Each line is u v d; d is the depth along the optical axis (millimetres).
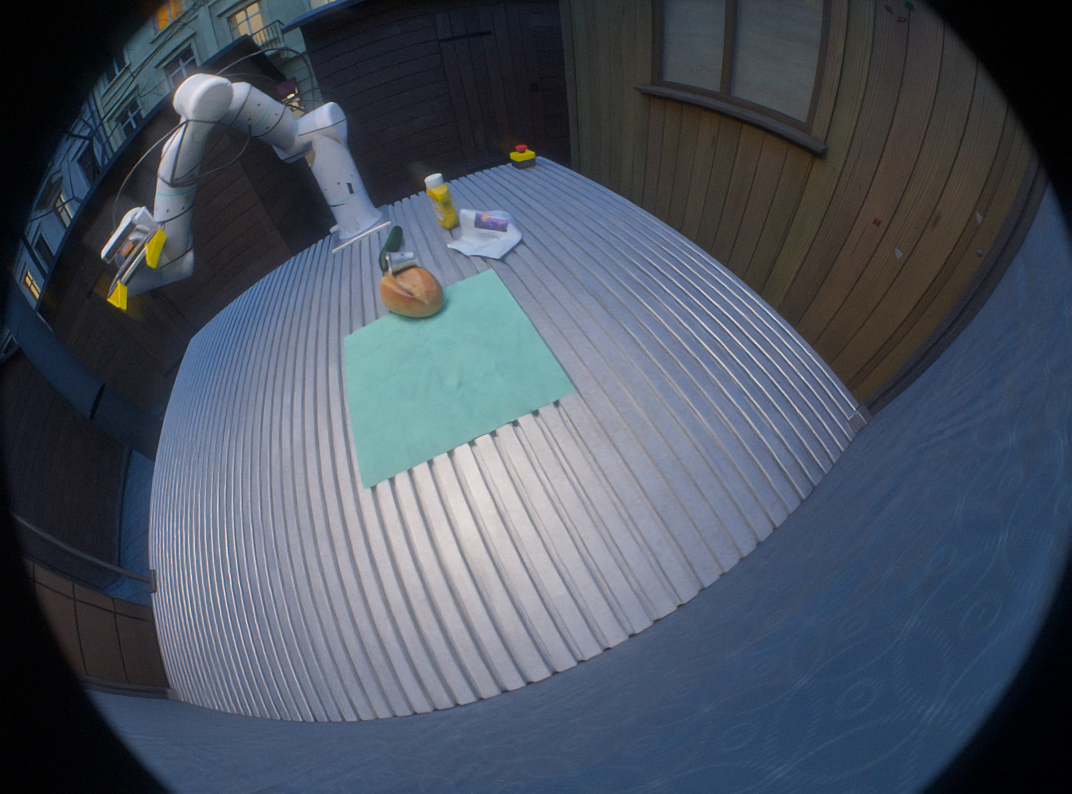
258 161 1331
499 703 210
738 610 177
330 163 569
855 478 216
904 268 515
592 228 651
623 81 1146
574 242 633
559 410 431
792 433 363
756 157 856
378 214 800
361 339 530
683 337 465
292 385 498
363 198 722
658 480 357
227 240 1412
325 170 577
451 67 1547
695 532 329
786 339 449
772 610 140
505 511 365
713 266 564
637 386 426
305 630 268
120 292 143
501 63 1664
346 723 191
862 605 72
